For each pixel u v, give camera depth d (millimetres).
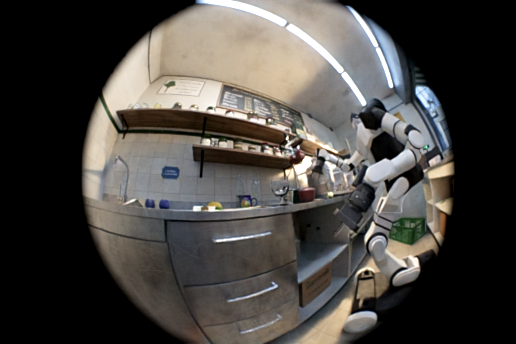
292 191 736
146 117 581
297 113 2029
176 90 922
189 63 895
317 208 1064
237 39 766
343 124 2658
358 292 351
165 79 846
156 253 192
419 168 273
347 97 1766
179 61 788
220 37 676
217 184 954
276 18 486
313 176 1232
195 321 134
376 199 1882
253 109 1444
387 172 256
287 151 1270
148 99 696
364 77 1176
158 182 679
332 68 1199
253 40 817
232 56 1011
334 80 1431
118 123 408
